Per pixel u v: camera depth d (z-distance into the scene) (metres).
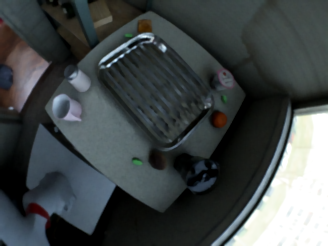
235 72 0.462
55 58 0.908
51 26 0.514
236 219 0.223
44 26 0.446
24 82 0.821
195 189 0.271
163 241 0.315
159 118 0.378
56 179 0.333
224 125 0.402
